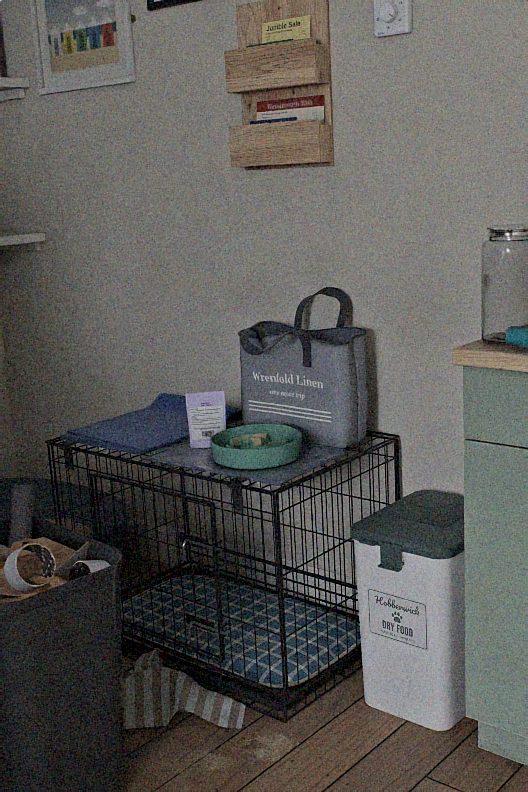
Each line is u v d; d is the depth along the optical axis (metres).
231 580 2.847
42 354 3.277
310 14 2.301
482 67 2.065
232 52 2.409
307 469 2.130
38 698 1.725
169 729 2.151
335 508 2.583
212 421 2.327
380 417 2.426
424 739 2.062
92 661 1.795
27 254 3.217
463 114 2.115
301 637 2.415
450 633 2.032
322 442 2.305
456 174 2.156
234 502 2.095
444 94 2.135
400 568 2.025
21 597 1.747
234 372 2.719
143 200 2.811
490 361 1.729
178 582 2.783
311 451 2.270
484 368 1.766
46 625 1.708
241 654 2.349
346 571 2.603
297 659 2.155
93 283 3.031
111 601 1.802
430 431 2.339
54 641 1.727
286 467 2.163
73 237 3.047
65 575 1.883
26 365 3.349
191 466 2.200
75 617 1.749
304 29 2.315
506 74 2.035
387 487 2.364
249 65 2.383
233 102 2.522
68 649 1.751
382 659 2.137
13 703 1.713
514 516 1.789
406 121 2.209
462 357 1.764
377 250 2.330
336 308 2.445
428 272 2.253
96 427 2.547
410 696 2.109
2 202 3.246
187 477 2.935
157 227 2.797
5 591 1.793
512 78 2.028
